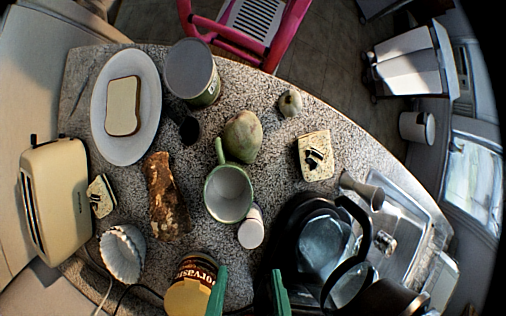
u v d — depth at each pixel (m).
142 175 0.348
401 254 0.511
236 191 0.349
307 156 0.294
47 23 0.131
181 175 0.348
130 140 0.329
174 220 0.289
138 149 0.322
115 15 0.933
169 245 0.386
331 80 1.105
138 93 0.298
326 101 1.146
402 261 0.493
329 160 0.299
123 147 0.330
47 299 0.215
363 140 0.328
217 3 0.977
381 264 0.627
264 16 0.784
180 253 0.391
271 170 0.346
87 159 0.323
